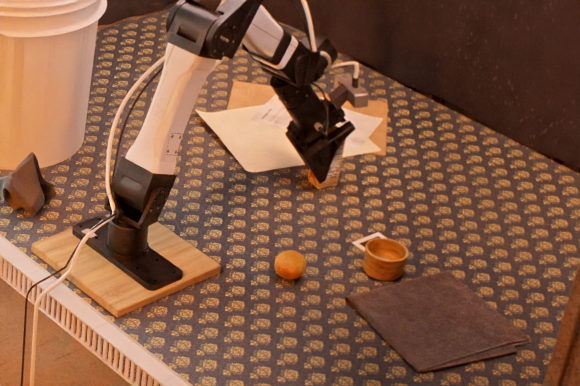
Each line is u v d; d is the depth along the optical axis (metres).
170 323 2.129
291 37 2.271
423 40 2.766
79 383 2.759
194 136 2.620
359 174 2.524
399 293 2.203
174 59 2.139
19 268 2.242
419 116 2.719
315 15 2.985
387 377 2.038
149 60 2.882
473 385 2.029
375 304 2.176
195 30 2.112
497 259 2.308
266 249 2.308
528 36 2.563
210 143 2.600
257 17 2.189
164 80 2.153
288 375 2.033
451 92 2.763
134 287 2.178
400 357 2.078
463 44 2.706
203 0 2.144
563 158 2.588
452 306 2.179
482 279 2.258
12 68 2.380
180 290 2.202
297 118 2.399
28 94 2.410
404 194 2.471
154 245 2.279
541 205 2.457
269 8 3.075
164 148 2.161
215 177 2.497
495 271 2.278
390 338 2.104
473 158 2.588
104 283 2.184
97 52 2.905
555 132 2.581
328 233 2.356
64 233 2.299
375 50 2.877
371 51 2.888
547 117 2.581
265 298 2.192
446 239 2.353
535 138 2.613
